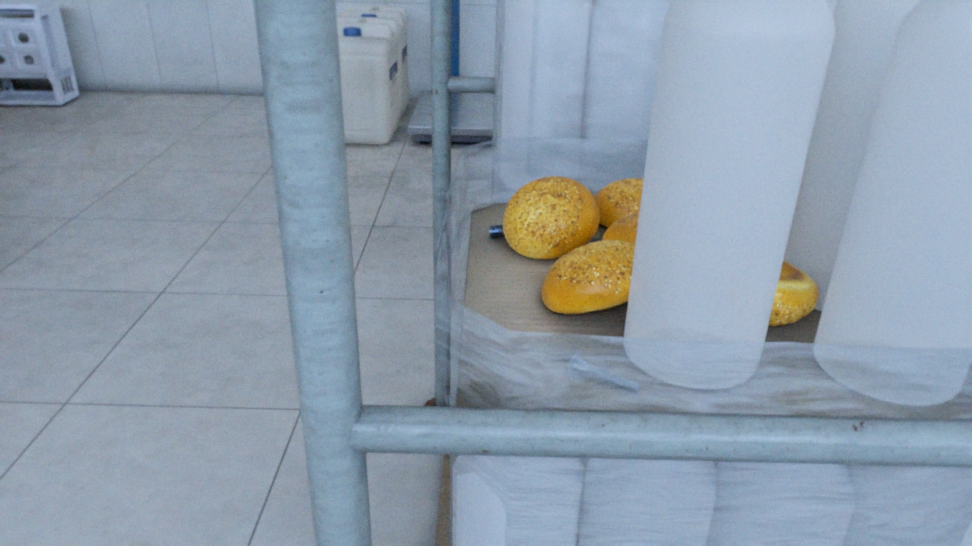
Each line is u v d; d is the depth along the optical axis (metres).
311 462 0.337
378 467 1.117
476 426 0.330
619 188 0.615
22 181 2.192
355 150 2.546
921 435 0.331
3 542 0.970
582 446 0.330
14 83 3.226
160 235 1.865
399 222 1.979
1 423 1.188
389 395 1.281
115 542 0.975
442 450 0.333
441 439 0.330
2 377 1.301
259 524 1.009
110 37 3.137
